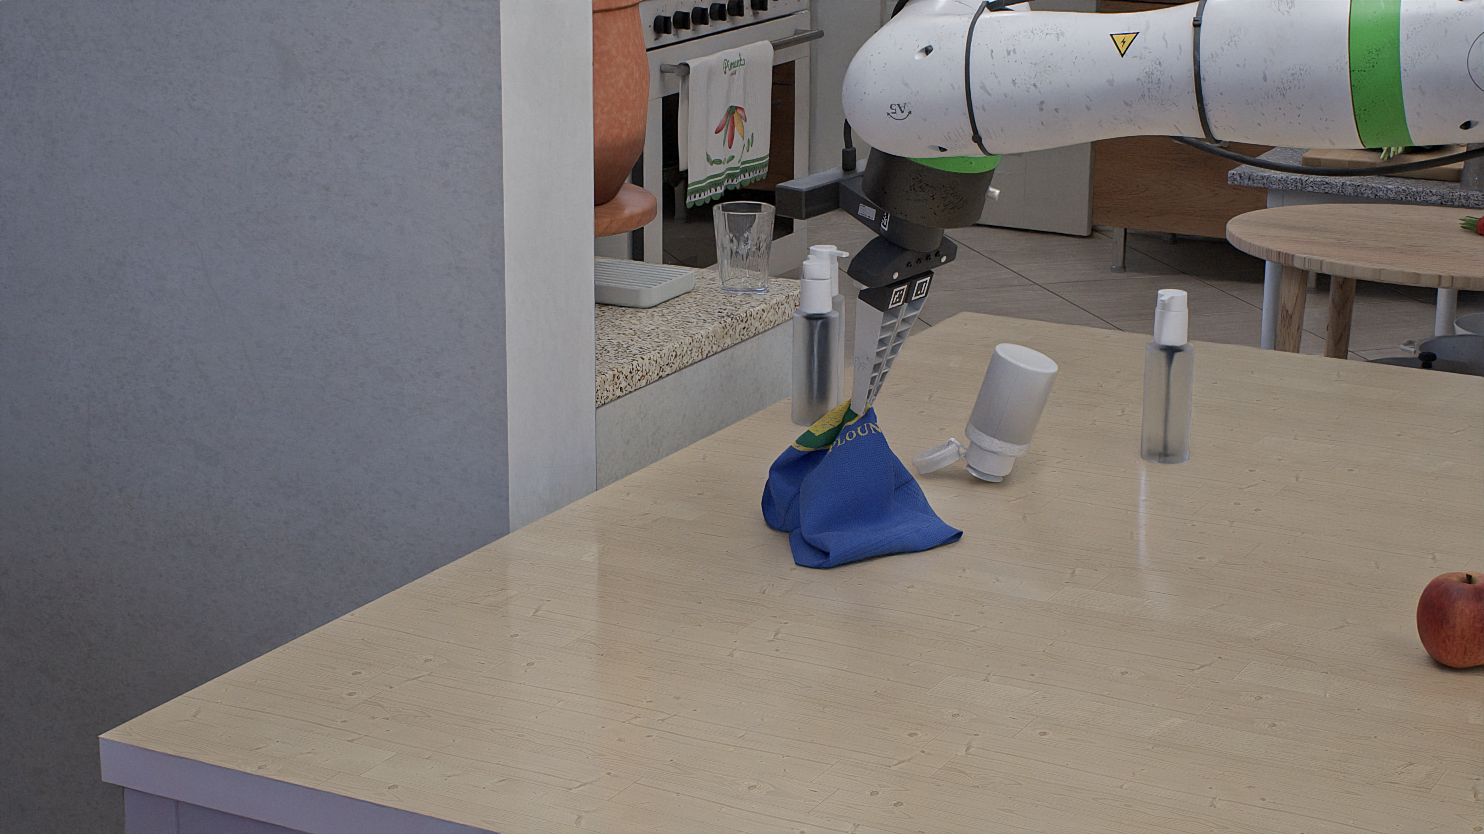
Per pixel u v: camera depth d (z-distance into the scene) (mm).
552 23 2412
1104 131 1997
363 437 2512
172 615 2672
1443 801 1817
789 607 2175
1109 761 1879
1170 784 1841
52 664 2762
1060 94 1981
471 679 2021
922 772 1859
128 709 2729
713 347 2800
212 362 2573
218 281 2547
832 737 1917
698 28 5842
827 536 2282
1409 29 1871
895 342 2309
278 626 2613
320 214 2474
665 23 5671
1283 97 1913
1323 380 2855
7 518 2743
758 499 2448
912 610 2170
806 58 6302
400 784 1835
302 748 1893
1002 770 1863
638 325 2800
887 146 2049
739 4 5941
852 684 2015
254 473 2581
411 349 2463
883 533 2295
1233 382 2845
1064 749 1899
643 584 2226
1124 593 2211
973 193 2201
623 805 1803
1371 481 2511
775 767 1866
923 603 2186
